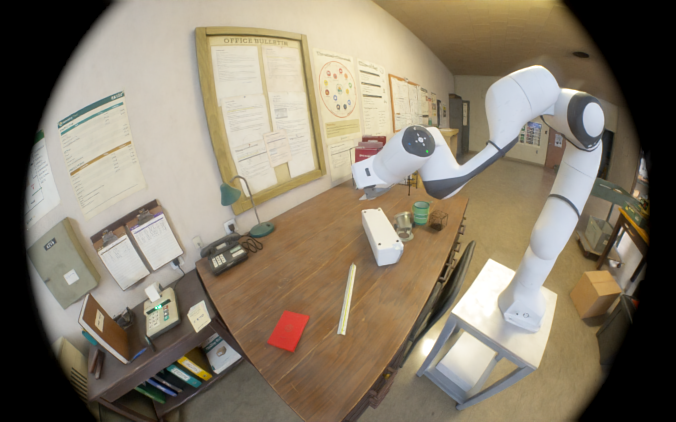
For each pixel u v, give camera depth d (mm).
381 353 472
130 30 294
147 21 338
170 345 515
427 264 763
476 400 508
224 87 851
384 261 788
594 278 655
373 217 984
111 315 549
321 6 1072
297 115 1290
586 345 465
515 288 451
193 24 545
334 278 776
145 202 705
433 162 380
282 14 895
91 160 411
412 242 910
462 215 1055
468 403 556
